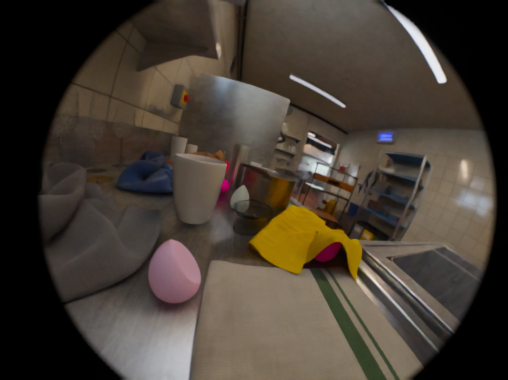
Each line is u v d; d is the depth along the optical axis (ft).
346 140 11.050
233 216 0.853
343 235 0.583
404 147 5.859
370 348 0.219
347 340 0.251
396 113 5.013
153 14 0.427
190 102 2.466
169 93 1.765
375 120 6.847
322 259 0.593
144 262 0.305
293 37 3.194
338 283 0.486
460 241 2.678
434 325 0.225
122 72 0.720
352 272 0.538
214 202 0.655
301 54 4.021
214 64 3.027
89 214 0.277
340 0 1.333
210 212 0.666
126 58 0.663
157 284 0.217
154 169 0.924
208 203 0.614
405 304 0.348
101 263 0.198
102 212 0.350
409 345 0.207
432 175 4.276
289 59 4.548
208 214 0.658
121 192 0.625
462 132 2.650
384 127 7.039
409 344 0.210
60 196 0.180
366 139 8.831
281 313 0.323
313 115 9.913
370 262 0.648
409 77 2.613
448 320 0.199
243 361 0.180
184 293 0.246
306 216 1.157
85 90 0.450
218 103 2.594
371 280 0.503
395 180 6.338
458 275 0.793
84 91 0.446
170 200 0.773
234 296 0.334
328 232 0.632
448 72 1.396
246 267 0.465
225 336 0.220
